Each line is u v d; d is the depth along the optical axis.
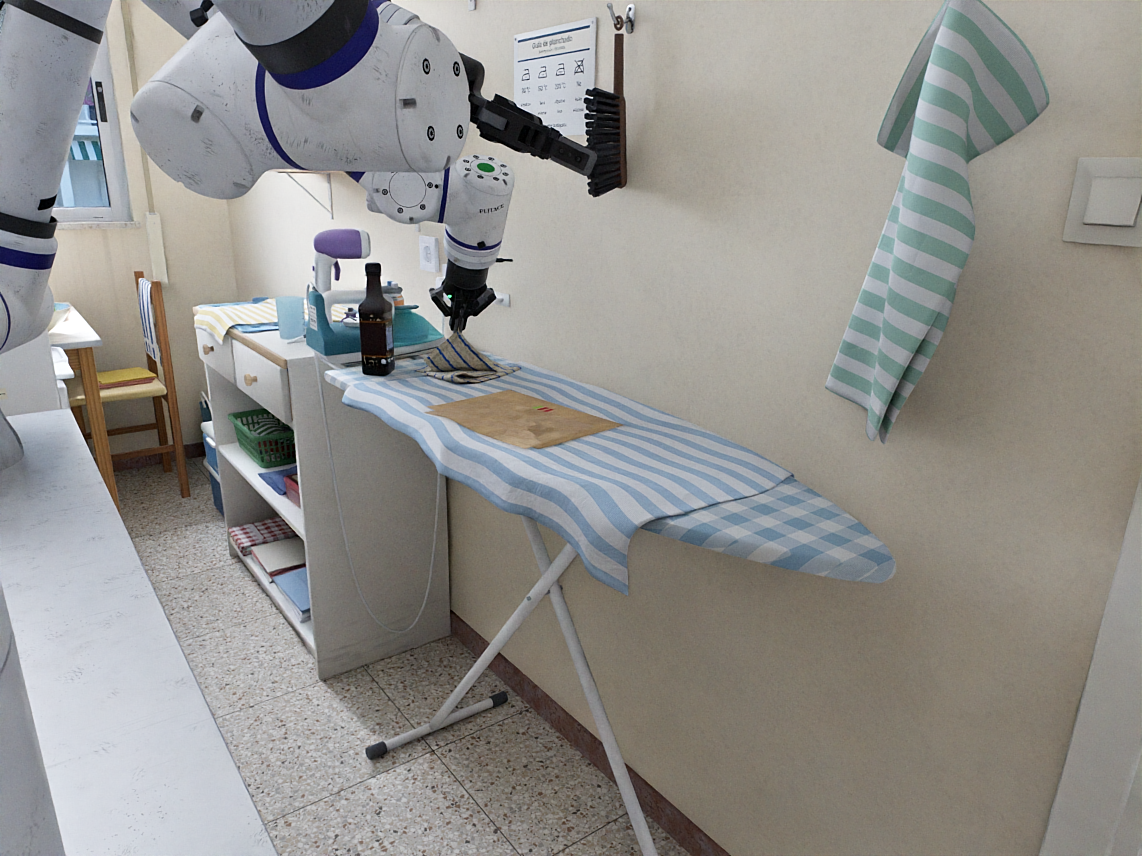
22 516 0.976
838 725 1.205
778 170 1.119
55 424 1.328
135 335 3.346
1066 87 0.816
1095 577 0.875
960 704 1.034
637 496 0.959
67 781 0.556
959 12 0.839
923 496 1.026
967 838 1.059
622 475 1.040
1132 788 0.877
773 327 1.174
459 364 1.526
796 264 1.122
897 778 1.134
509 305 1.742
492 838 1.574
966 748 1.038
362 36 0.519
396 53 0.532
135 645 0.717
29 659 0.693
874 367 1.015
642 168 1.338
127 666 0.687
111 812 0.530
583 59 1.405
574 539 0.982
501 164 1.313
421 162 0.570
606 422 1.258
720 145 1.195
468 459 1.132
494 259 1.400
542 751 1.817
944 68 0.852
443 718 1.797
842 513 0.938
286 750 1.801
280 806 1.641
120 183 3.221
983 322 0.926
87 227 3.125
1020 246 0.879
